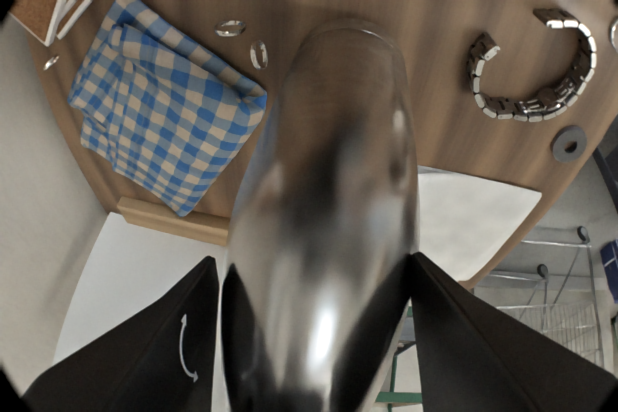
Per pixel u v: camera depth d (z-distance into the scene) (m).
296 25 0.194
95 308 0.329
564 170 0.241
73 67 0.230
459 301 0.067
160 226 0.397
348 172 0.096
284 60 0.216
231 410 0.073
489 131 0.231
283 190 0.095
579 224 1.424
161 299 0.070
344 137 0.105
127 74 0.222
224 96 0.215
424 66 0.202
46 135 0.301
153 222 0.392
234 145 0.260
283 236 0.087
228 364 0.078
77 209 0.395
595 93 0.172
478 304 0.065
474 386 0.052
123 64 0.214
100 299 0.338
